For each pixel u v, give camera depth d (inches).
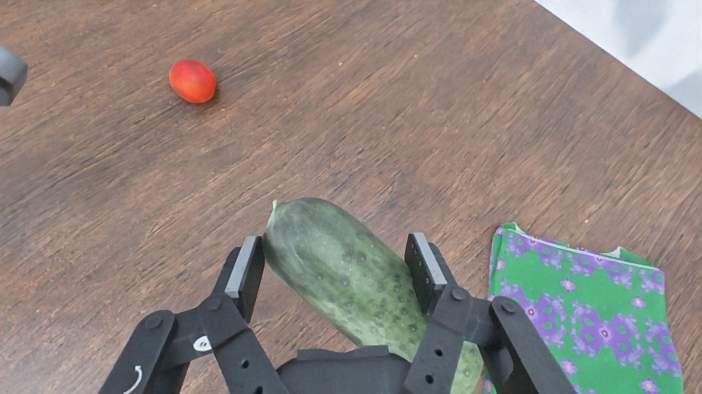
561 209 14.72
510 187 14.94
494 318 4.07
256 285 5.14
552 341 12.22
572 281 13.12
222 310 3.89
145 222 13.12
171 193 13.64
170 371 3.87
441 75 17.05
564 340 12.26
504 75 17.38
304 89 16.08
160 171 13.96
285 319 12.19
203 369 11.41
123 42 16.30
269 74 16.25
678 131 16.87
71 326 11.59
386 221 13.90
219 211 13.51
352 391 3.11
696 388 12.39
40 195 13.20
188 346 3.83
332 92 16.14
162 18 17.05
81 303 11.88
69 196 13.27
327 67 16.68
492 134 15.94
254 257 5.01
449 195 14.56
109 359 11.31
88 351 11.35
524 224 14.32
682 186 15.66
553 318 12.52
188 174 14.00
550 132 16.24
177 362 3.89
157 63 15.99
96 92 15.14
